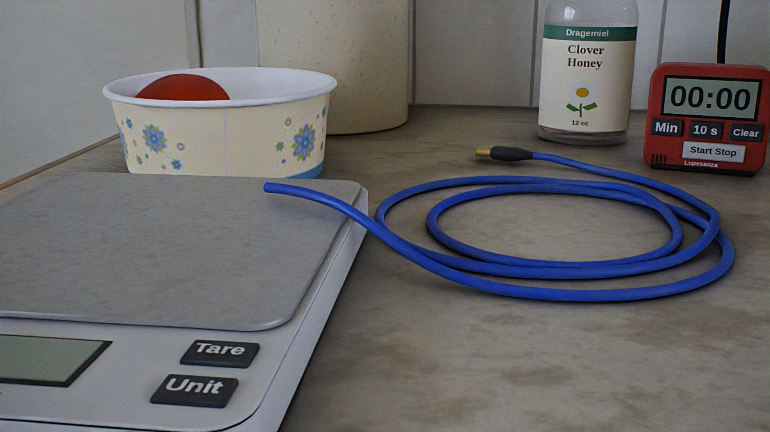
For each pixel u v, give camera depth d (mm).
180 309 241
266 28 587
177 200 351
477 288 308
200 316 236
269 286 258
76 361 214
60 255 286
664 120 485
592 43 530
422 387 241
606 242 365
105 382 205
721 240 356
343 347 267
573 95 545
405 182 465
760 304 299
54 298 249
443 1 682
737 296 306
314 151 467
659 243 363
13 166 811
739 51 654
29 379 206
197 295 251
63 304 245
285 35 574
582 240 368
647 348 265
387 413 228
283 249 291
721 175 477
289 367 226
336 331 278
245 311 239
